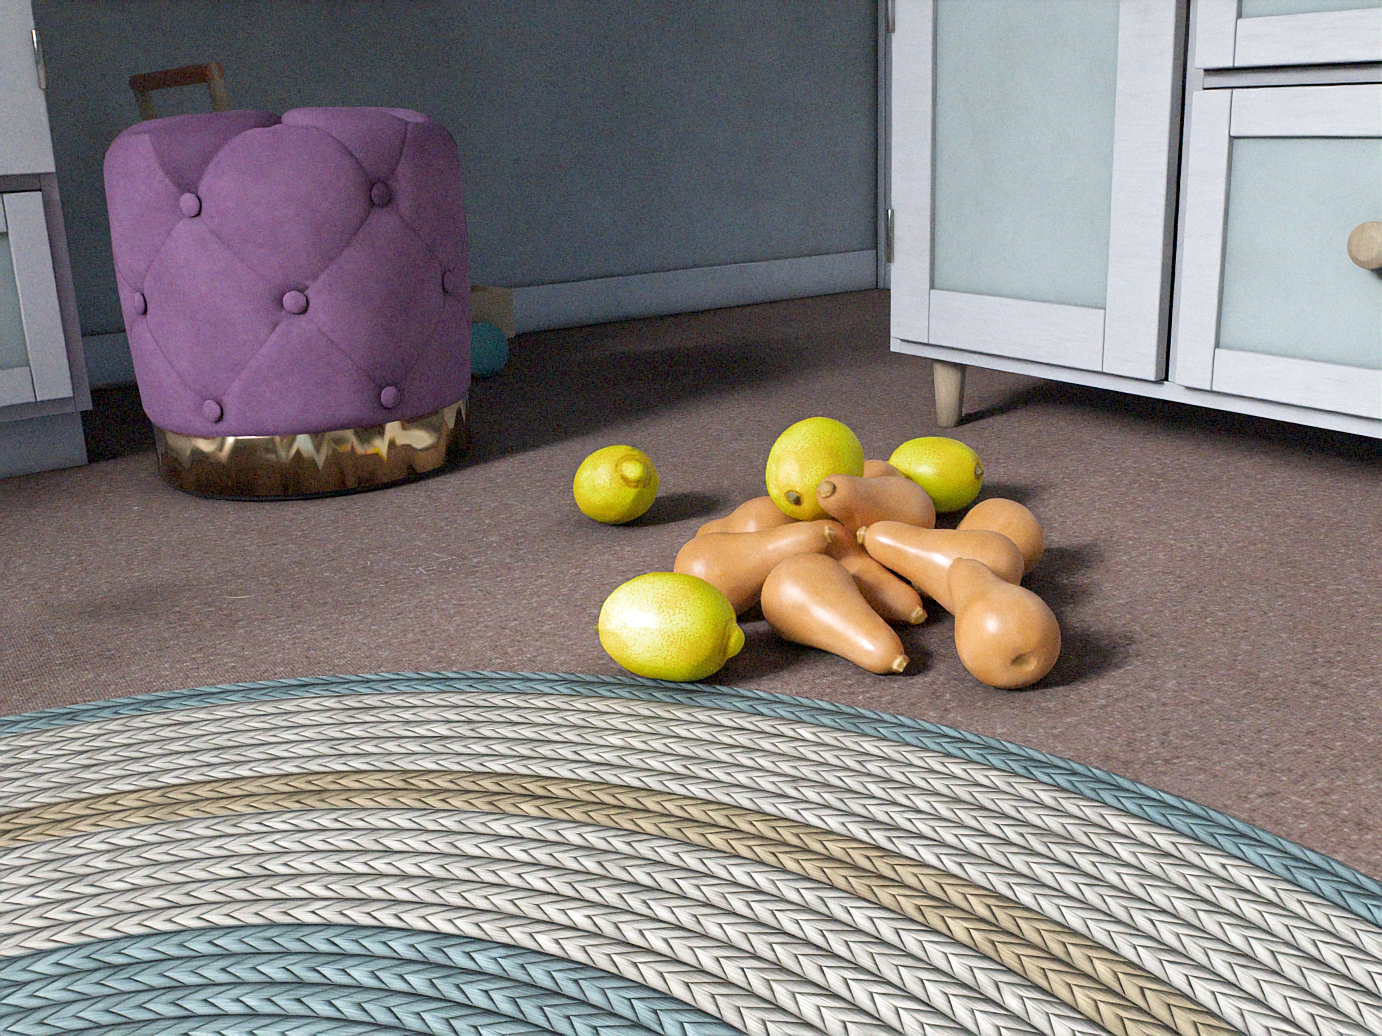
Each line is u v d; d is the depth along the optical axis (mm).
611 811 707
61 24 1872
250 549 1198
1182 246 1213
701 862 655
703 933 597
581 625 988
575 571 1109
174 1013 551
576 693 856
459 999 556
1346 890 608
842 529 992
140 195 1272
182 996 562
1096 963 564
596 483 1186
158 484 1438
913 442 1217
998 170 1367
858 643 875
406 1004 554
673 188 2517
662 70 2448
